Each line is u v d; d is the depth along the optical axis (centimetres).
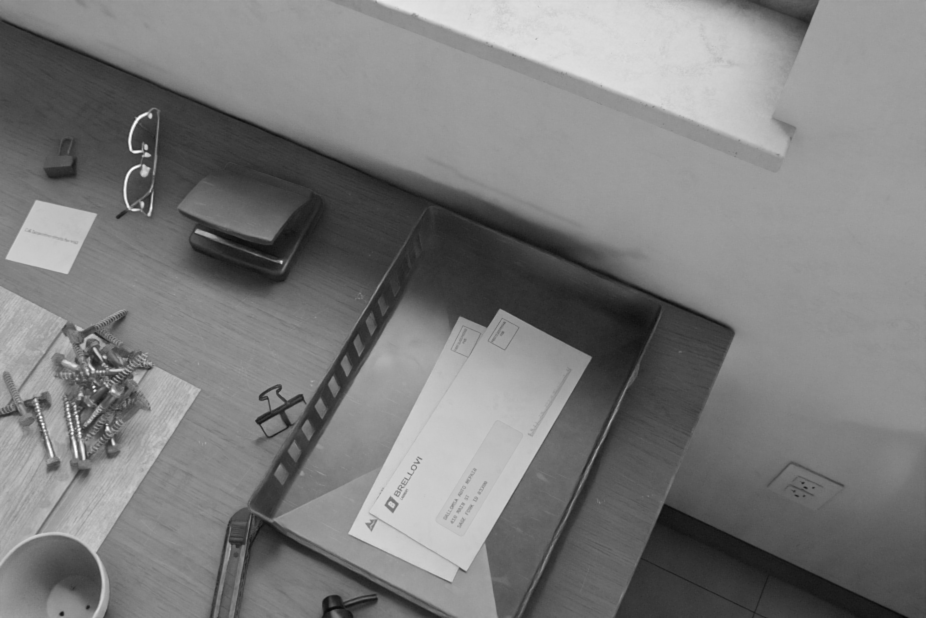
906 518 115.6
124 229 102.8
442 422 92.1
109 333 96.9
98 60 114.3
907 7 55.9
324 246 101.4
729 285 91.0
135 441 92.4
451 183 99.6
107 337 96.1
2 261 101.4
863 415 99.5
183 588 86.4
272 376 95.2
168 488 90.4
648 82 70.9
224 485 90.5
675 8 74.0
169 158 106.6
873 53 60.0
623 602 156.8
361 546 87.4
